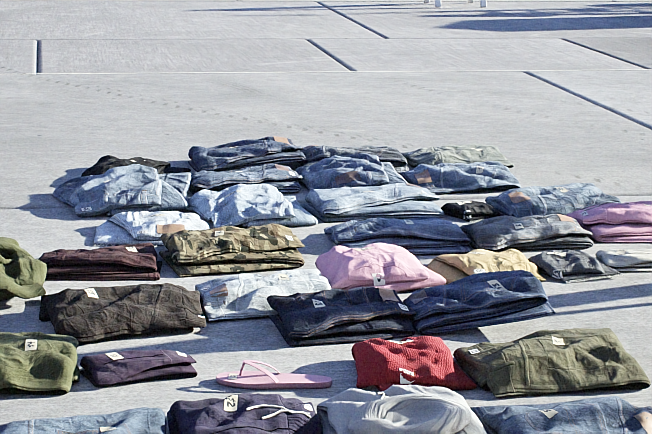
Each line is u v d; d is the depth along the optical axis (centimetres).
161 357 333.5
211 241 423.7
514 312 367.5
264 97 725.5
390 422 286.0
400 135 630.7
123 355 334.5
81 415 292.1
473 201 493.9
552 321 377.5
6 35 957.9
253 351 350.6
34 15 1080.8
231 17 1089.5
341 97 729.4
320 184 519.1
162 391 323.3
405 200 490.1
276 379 326.0
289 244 429.8
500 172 531.5
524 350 332.0
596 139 629.0
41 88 741.9
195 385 327.4
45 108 683.4
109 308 360.7
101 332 355.0
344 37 977.7
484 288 372.8
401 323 364.9
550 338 339.8
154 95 726.0
